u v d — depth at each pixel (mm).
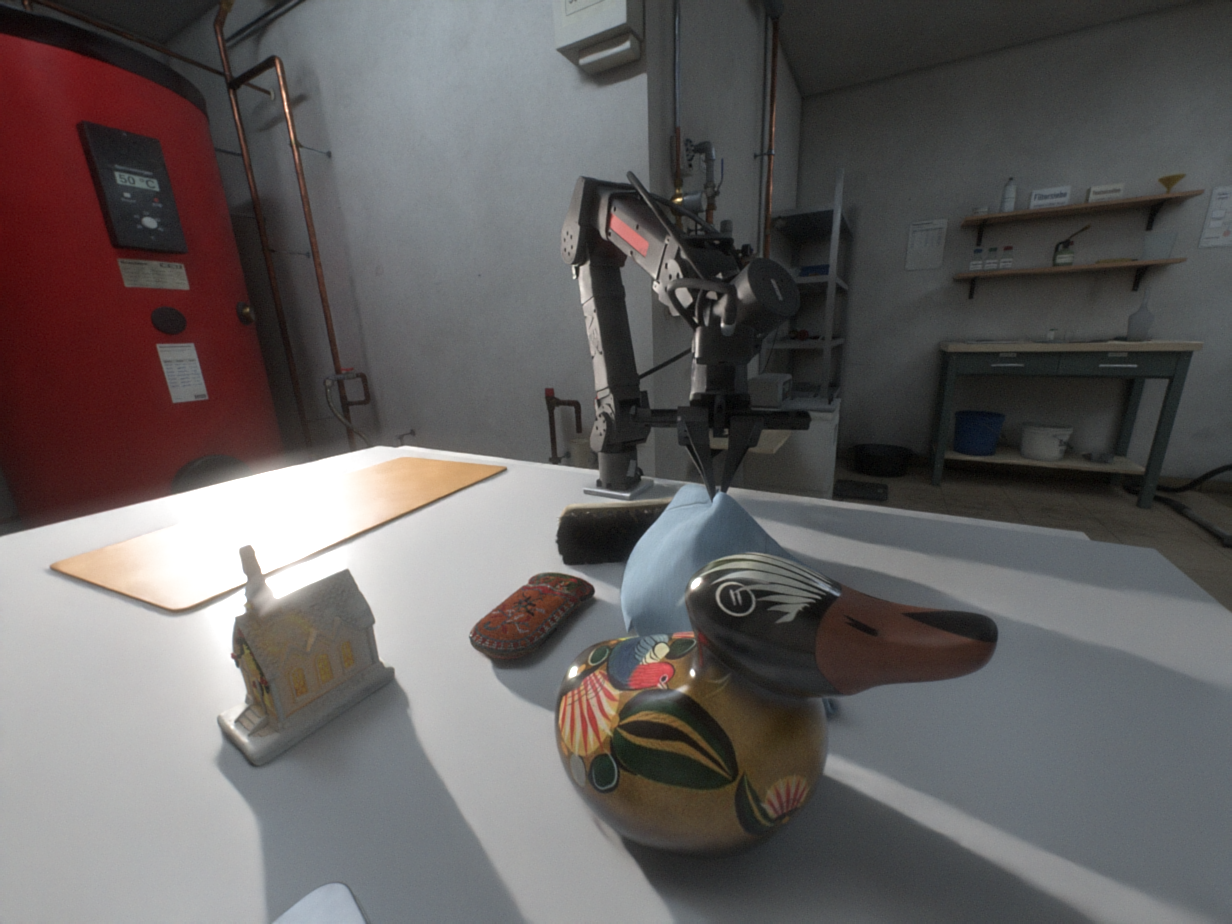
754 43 2166
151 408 1585
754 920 196
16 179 1331
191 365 1657
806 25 2412
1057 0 2277
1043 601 412
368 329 2190
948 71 2804
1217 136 2386
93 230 1434
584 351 1657
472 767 270
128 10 2153
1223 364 2567
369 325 2179
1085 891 202
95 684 345
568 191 1535
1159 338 2659
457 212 1773
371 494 741
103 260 1458
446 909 203
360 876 216
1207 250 2495
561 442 1807
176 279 1603
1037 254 2816
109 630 411
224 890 212
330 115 1966
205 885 215
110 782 267
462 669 349
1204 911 194
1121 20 2441
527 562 511
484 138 1637
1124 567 464
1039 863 213
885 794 247
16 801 257
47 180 1361
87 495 1546
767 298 407
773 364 3168
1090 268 2606
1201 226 2484
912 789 249
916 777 256
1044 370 2566
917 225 3051
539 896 207
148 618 427
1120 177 2579
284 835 235
